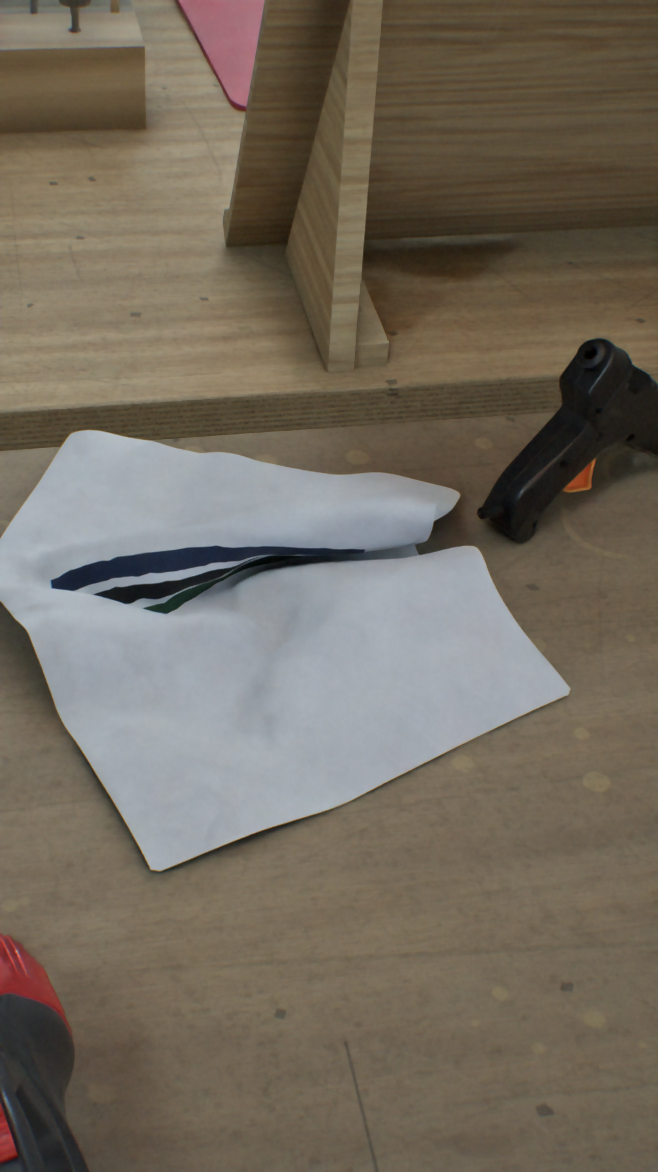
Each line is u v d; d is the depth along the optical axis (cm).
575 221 123.9
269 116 105.6
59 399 104.0
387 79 103.7
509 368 109.7
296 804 78.2
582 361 91.8
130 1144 64.8
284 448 101.3
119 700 83.0
